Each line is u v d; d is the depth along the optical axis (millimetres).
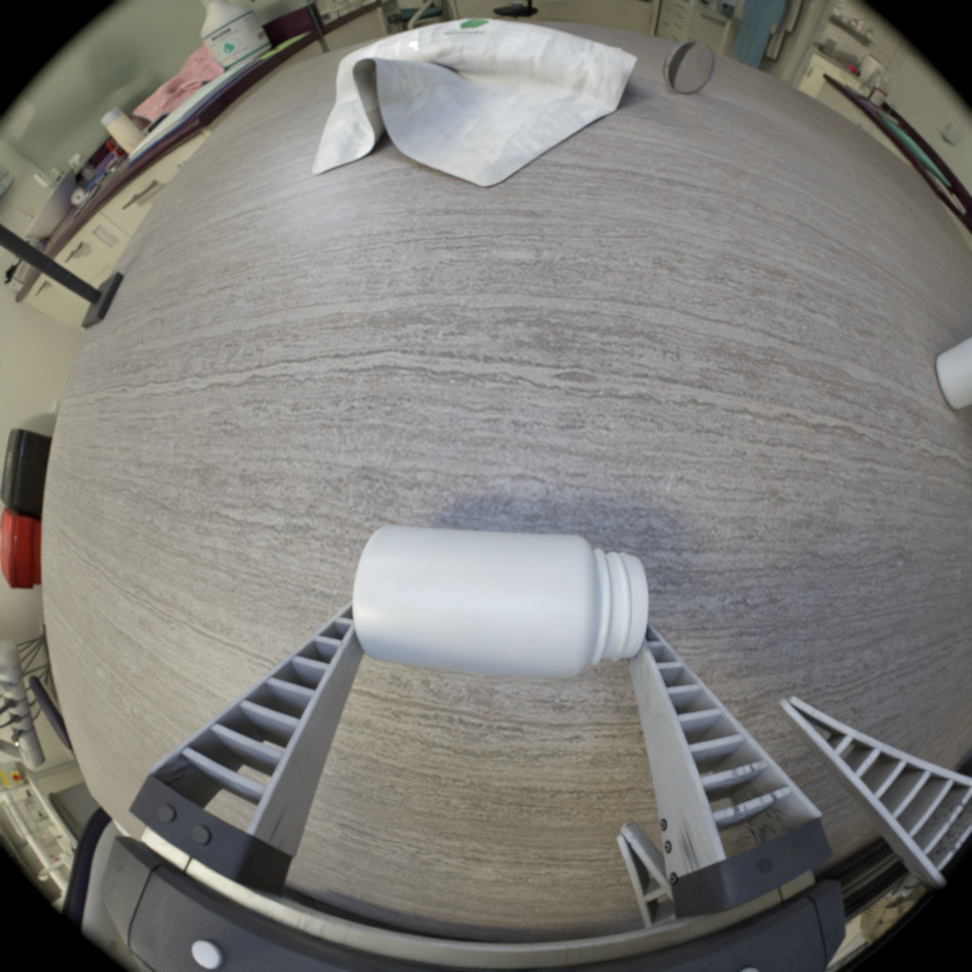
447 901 112
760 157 168
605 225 162
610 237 160
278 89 272
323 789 130
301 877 118
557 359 152
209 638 147
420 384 155
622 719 127
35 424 741
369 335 162
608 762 123
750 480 136
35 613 688
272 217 190
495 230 166
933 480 119
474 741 131
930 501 118
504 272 161
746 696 121
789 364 142
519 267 161
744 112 183
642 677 95
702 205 161
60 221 421
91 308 204
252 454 159
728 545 133
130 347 190
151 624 152
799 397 139
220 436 163
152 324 190
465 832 122
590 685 131
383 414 155
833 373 138
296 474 155
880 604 116
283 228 185
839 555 125
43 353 711
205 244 197
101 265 572
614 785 121
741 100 188
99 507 170
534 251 162
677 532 137
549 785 124
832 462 132
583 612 91
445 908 110
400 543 106
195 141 330
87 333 213
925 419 125
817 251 150
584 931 98
